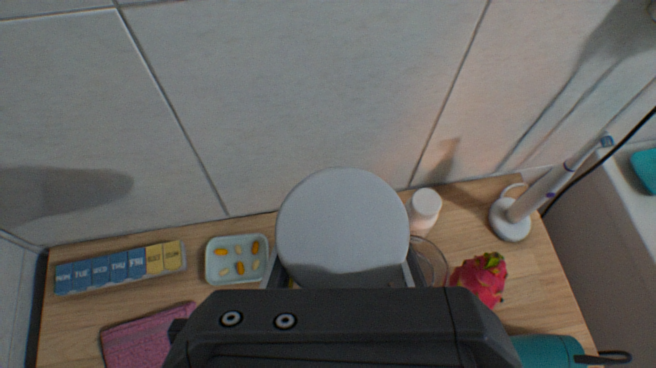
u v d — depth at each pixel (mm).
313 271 182
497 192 680
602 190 661
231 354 120
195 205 590
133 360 538
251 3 305
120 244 619
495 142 588
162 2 292
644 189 634
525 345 517
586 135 625
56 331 561
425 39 374
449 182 690
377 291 141
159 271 578
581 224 729
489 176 700
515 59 424
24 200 491
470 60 412
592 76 479
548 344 513
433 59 401
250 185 566
